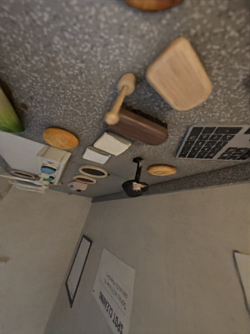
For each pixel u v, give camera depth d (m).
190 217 0.353
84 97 0.184
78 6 0.104
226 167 0.321
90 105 0.197
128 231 0.554
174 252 0.342
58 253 0.961
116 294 0.435
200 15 0.100
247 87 0.143
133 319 0.346
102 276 0.547
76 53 0.135
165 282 0.324
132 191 0.254
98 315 0.459
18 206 0.967
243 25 0.102
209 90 0.120
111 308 0.423
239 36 0.108
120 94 0.125
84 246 0.868
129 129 0.185
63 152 0.351
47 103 0.204
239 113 0.175
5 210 0.920
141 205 0.568
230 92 0.151
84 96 0.183
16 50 0.140
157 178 0.468
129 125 0.177
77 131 0.264
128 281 0.419
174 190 0.425
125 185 0.262
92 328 0.453
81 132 0.265
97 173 0.496
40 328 0.762
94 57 0.136
